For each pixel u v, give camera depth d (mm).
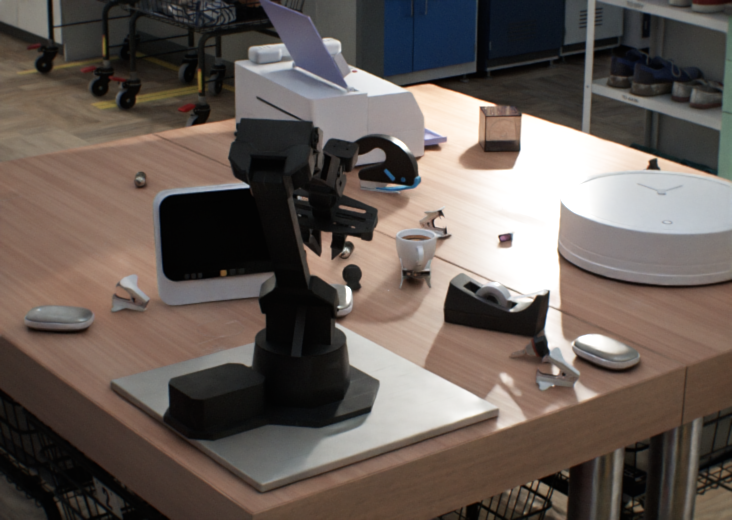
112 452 2299
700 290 2737
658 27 5601
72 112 6753
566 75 7400
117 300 2639
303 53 3405
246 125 2046
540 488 3763
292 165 2002
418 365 2444
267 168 2026
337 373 2261
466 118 3718
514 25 7289
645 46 7766
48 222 3031
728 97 4722
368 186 3226
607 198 2882
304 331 2267
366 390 2308
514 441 2265
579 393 2356
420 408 2276
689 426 2570
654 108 5246
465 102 3849
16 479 2938
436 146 3508
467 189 3234
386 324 2590
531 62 7435
